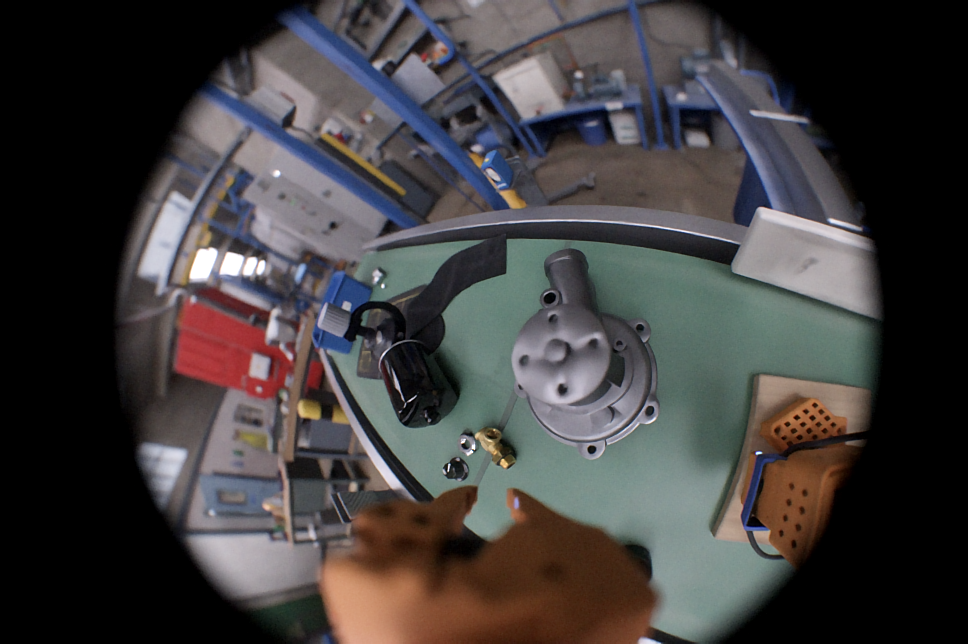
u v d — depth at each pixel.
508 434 0.219
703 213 0.761
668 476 0.123
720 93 0.112
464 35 0.739
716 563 0.054
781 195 0.074
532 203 0.357
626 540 0.115
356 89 1.036
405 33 0.675
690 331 0.151
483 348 0.273
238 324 1.602
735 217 0.309
